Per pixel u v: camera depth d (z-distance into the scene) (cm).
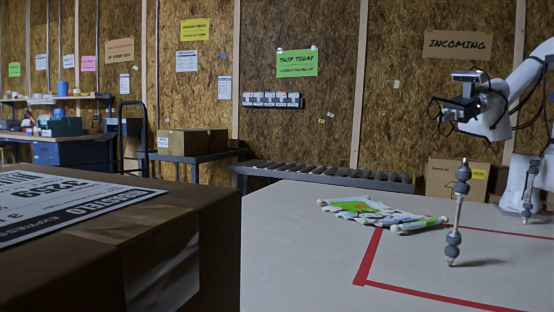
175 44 345.9
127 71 377.6
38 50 440.0
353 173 259.2
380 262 73.0
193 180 246.0
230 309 19.6
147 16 354.9
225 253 18.3
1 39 477.7
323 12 282.0
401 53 263.3
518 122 237.6
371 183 236.3
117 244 10.8
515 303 55.5
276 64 306.1
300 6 288.9
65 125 338.0
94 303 9.6
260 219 100.1
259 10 304.1
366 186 238.1
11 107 487.4
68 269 8.8
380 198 132.1
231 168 279.9
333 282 63.5
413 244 84.1
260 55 310.8
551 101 225.9
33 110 463.0
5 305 6.9
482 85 91.9
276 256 74.3
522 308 53.7
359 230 93.5
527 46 226.6
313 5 284.3
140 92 374.4
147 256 11.9
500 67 236.6
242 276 64.6
